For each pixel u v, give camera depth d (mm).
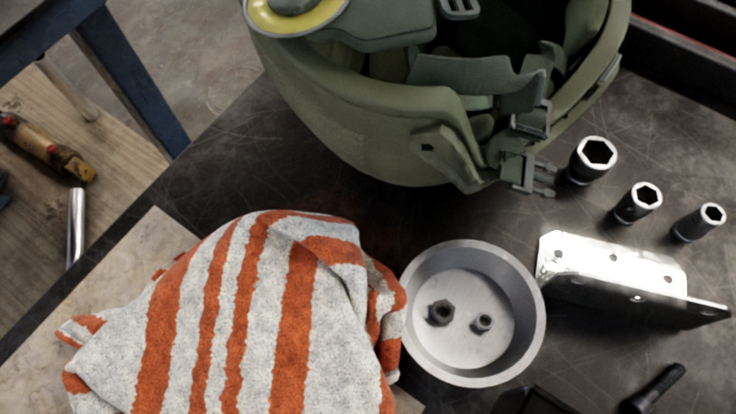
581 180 408
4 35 530
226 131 457
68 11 589
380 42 227
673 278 377
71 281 400
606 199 412
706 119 441
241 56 1677
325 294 321
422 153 256
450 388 354
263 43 289
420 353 327
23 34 558
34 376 367
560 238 395
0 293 1156
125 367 331
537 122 297
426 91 231
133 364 333
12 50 558
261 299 323
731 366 351
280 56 275
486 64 239
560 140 438
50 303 393
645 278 378
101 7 672
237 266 327
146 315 336
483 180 304
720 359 354
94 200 1253
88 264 406
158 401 327
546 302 377
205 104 1596
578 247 391
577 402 346
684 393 345
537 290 341
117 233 417
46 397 360
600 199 412
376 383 310
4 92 1421
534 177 299
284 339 320
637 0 493
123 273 399
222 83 1630
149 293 342
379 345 341
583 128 442
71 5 588
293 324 322
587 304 364
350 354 309
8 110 1392
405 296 327
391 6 231
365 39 227
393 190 423
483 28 424
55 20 581
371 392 307
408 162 281
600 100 455
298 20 236
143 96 831
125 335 336
